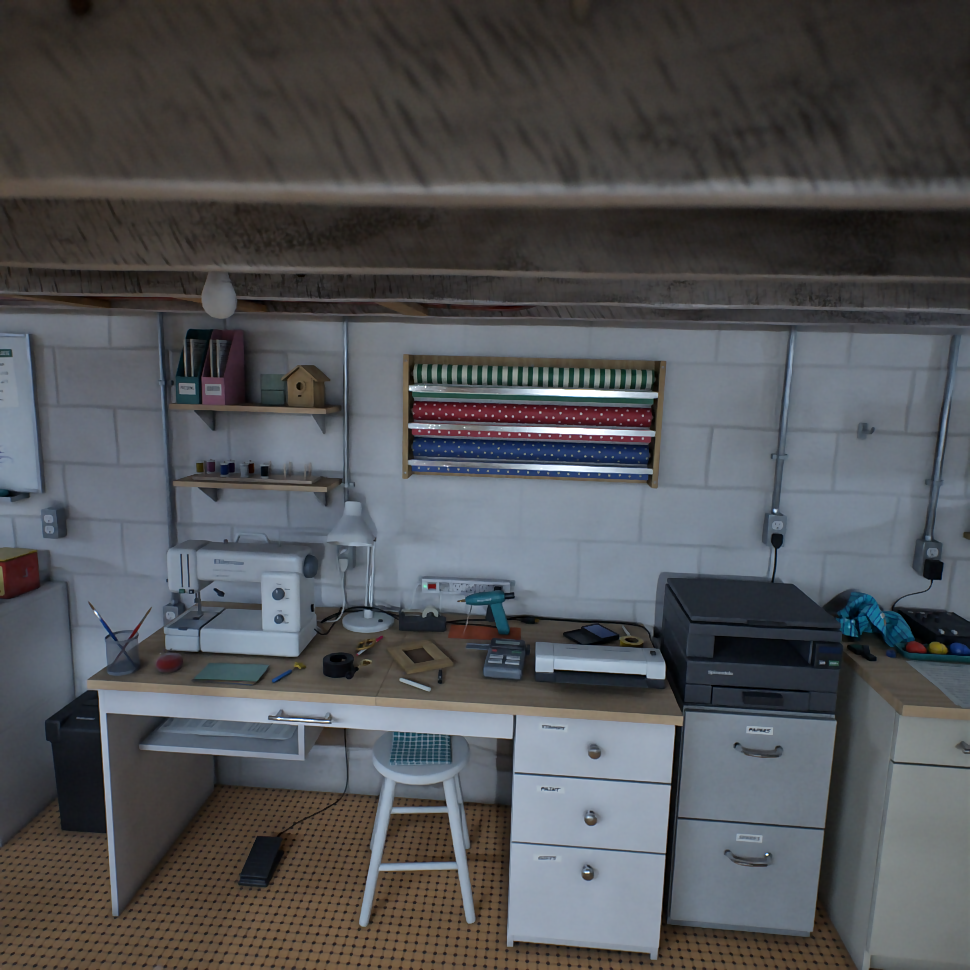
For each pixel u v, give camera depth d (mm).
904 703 1686
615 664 1857
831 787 2050
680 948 1912
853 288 1347
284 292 1433
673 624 2047
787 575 2292
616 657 1875
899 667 1893
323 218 962
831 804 2047
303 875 2143
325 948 1881
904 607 2279
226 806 2462
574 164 499
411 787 2527
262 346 2305
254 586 2447
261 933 1925
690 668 1861
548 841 1820
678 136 489
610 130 493
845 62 473
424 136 505
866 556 2261
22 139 527
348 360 2290
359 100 505
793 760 1861
